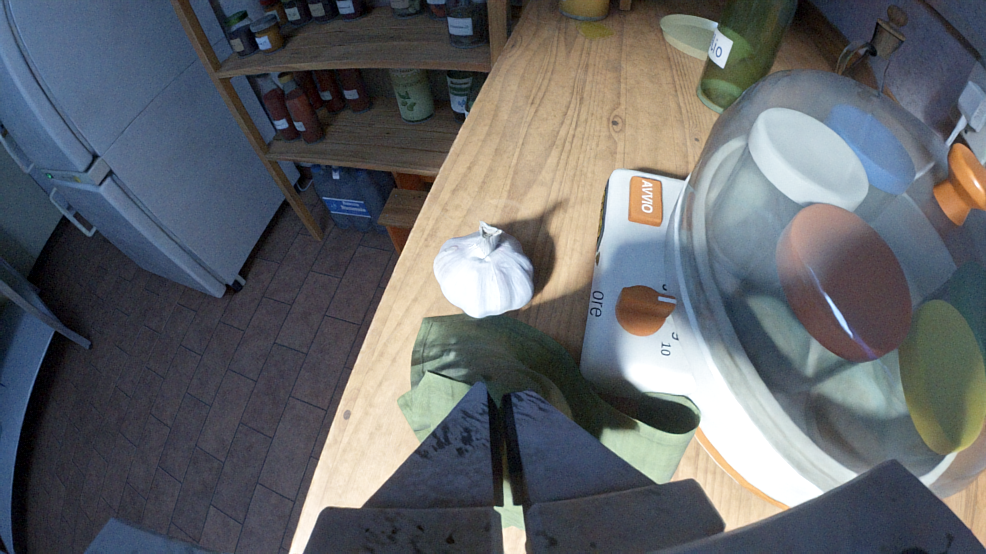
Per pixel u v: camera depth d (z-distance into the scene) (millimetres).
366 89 1030
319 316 1219
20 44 279
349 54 683
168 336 1191
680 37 435
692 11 498
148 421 1008
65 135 509
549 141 321
